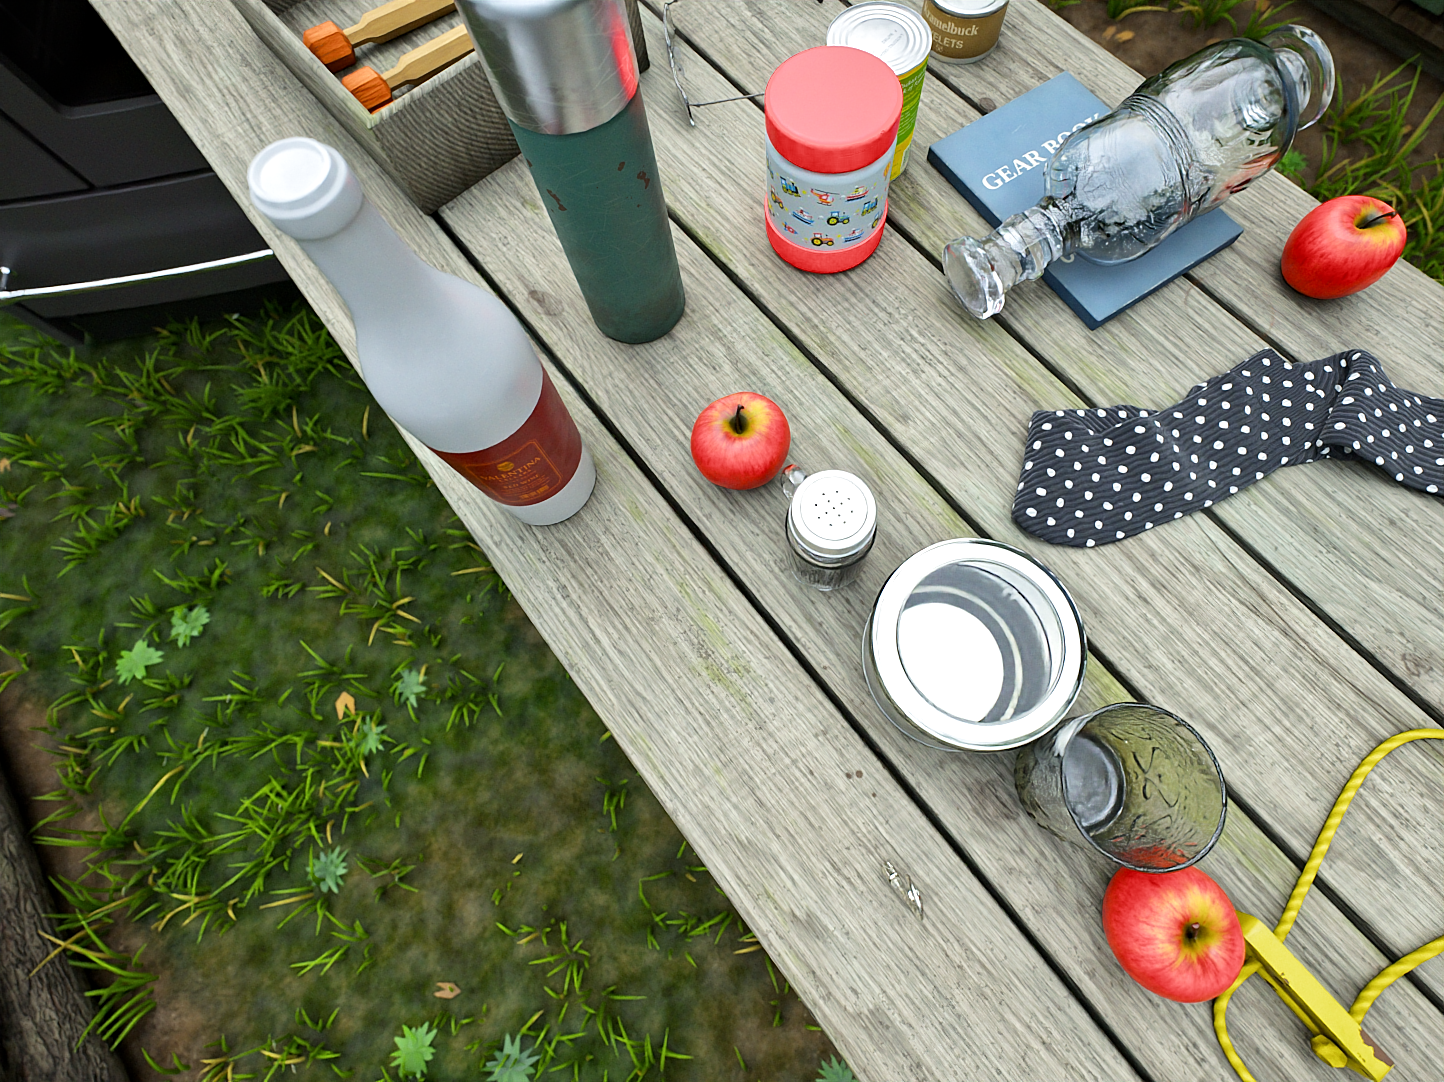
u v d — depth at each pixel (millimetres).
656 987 1048
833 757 442
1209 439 488
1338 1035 362
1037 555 478
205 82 656
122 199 1129
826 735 447
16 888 1058
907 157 581
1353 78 1545
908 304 546
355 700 1204
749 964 1052
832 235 513
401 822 1138
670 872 1086
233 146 629
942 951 405
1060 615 400
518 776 1154
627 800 1135
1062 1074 384
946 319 540
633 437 519
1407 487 482
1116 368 521
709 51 642
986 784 433
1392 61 1553
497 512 505
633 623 475
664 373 535
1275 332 524
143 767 1185
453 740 1176
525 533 499
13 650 1261
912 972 402
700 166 599
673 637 471
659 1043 1024
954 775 436
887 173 486
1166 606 463
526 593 485
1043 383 519
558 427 415
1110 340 528
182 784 1173
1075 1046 388
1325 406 493
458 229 589
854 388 524
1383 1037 384
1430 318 522
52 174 1074
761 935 412
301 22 663
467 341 322
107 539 1308
